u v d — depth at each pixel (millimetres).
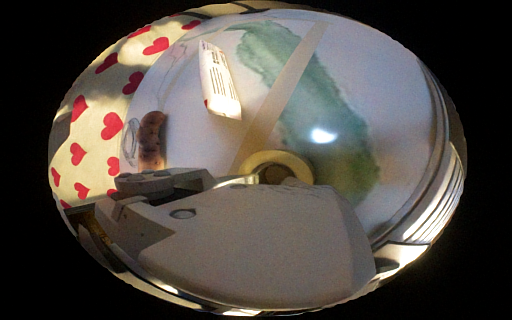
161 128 187
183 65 161
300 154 116
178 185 62
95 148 216
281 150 108
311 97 107
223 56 120
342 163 106
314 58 94
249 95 127
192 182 58
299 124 115
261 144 130
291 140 120
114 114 228
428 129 60
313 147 114
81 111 113
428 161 66
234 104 117
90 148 198
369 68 74
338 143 105
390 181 89
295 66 104
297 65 103
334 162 109
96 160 230
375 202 96
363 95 88
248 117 131
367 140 95
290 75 109
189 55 155
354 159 102
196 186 57
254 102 127
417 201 62
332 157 109
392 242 50
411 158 77
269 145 128
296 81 108
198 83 150
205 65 94
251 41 113
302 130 115
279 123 121
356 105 93
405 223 58
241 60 123
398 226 69
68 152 112
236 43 121
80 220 1588
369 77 79
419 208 52
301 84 107
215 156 152
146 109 208
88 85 74
